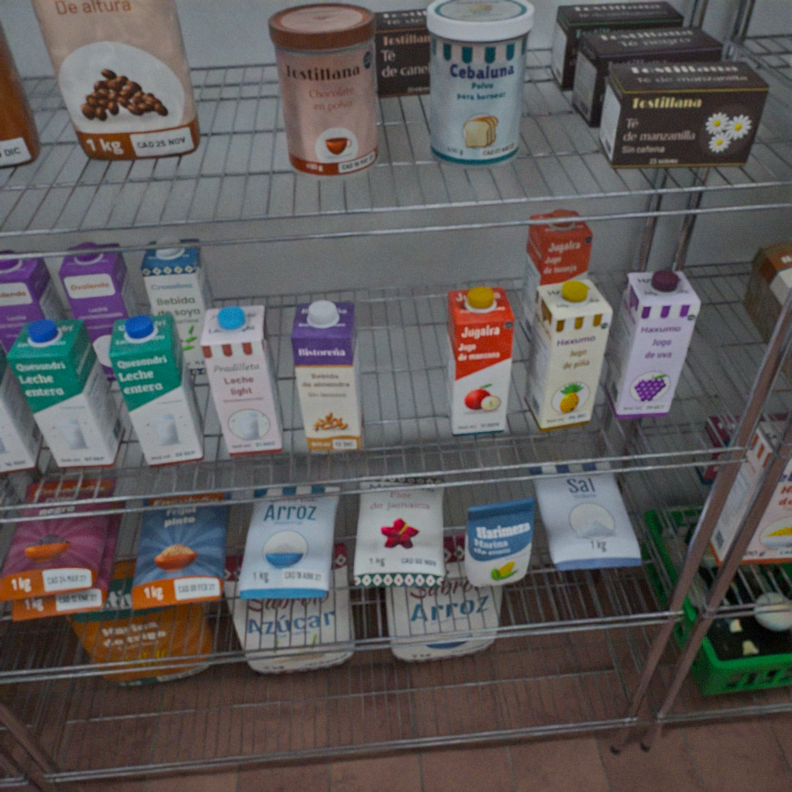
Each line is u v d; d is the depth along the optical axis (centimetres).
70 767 164.4
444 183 73.4
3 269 98.3
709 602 124.0
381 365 143.6
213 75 105.2
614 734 166.5
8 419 91.4
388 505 135.4
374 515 134.2
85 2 67.6
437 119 74.0
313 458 159.3
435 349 142.0
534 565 192.4
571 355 91.9
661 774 159.9
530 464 96.2
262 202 118.8
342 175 74.0
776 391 106.3
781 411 161.7
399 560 126.6
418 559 126.8
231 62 104.3
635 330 92.0
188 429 94.0
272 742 167.2
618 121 71.3
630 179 121.5
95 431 93.1
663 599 168.0
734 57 104.7
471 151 73.9
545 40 105.8
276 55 69.1
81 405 90.1
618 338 98.9
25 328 88.9
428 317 136.8
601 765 161.7
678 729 166.9
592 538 129.0
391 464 162.6
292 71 68.0
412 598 143.1
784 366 107.6
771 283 109.4
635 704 146.7
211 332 87.2
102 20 68.8
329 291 127.7
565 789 158.1
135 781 161.8
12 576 119.8
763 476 103.7
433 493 139.3
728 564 116.5
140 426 92.3
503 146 74.3
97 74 71.8
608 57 77.2
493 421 98.7
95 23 68.8
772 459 101.0
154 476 158.9
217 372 88.6
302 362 88.7
